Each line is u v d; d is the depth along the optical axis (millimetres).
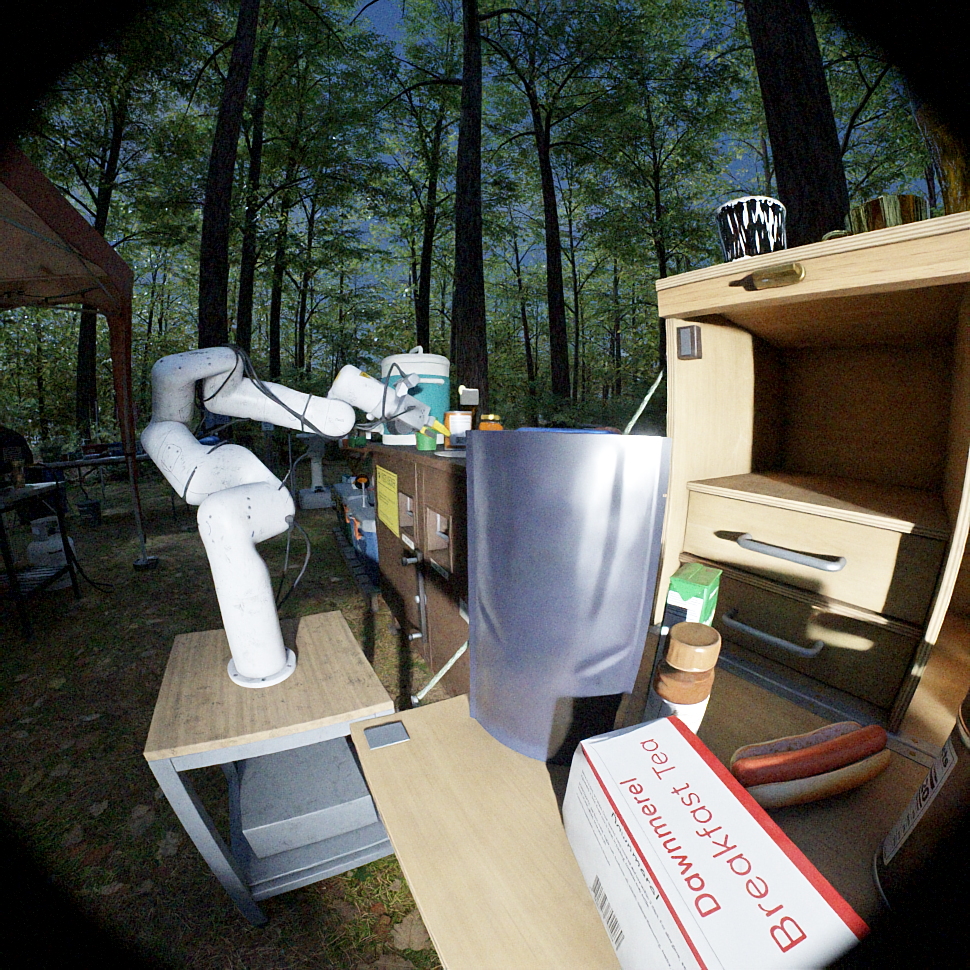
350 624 1731
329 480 6216
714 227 8206
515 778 219
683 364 381
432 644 1130
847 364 445
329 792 576
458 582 908
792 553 278
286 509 581
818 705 236
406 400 842
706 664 205
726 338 426
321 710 477
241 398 672
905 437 378
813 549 281
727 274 287
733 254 314
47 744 655
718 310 316
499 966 99
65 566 1450
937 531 181
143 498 4456
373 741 249
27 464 1273
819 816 143
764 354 493
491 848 164
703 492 397
